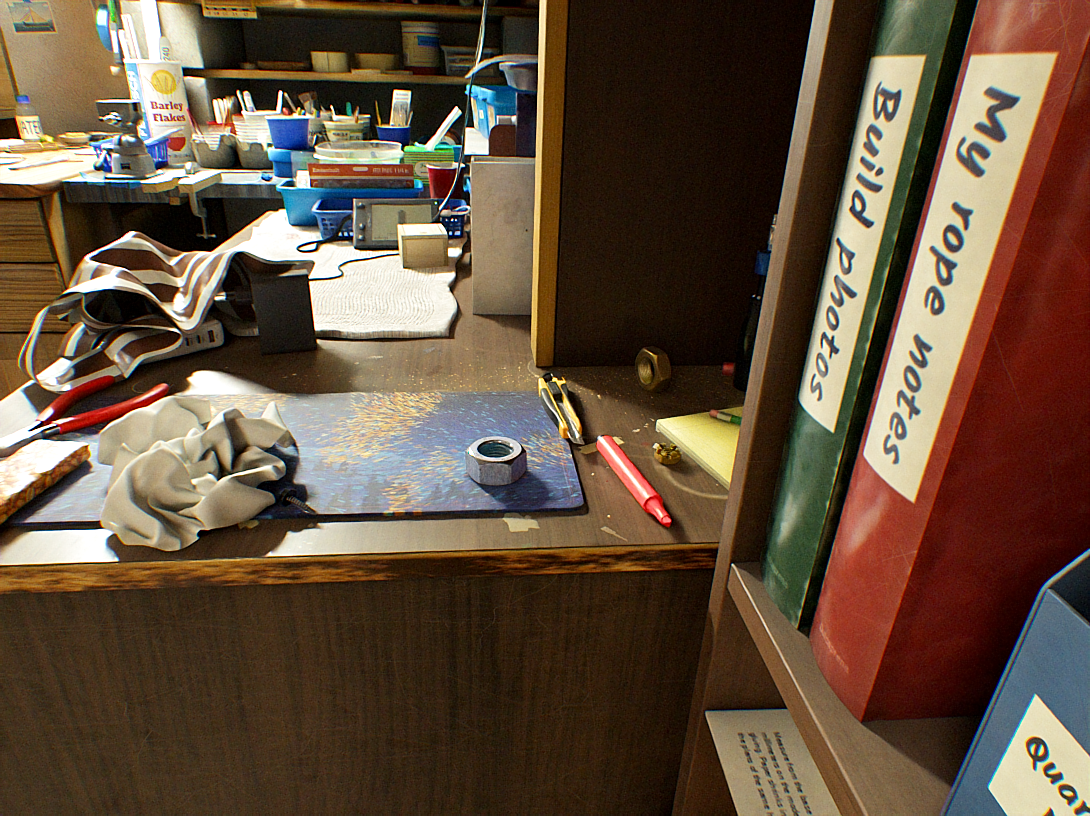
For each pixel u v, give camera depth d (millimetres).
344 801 562
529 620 494
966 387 236
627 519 484
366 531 463
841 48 289
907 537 268
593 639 508
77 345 709
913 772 285
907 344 262
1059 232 213
